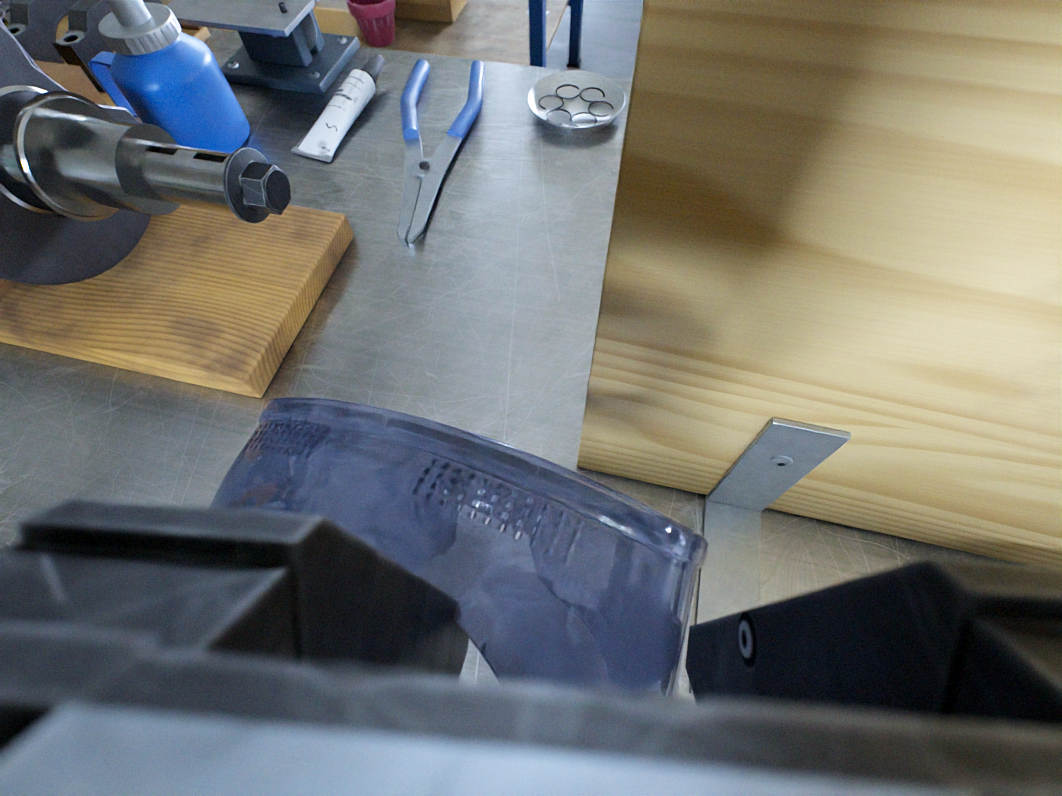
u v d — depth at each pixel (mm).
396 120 474
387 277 380
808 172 118
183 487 302
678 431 237
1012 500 219
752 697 81
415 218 399
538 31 1399
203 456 312
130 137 265
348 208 417
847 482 240
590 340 350
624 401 225
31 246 294
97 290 349
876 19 92
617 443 263
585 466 298
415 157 442
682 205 134
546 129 464
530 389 331
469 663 255
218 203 269
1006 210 115
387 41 1653
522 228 403
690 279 155
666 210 136
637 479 297
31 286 352
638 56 106
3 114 259
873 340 159
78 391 336
